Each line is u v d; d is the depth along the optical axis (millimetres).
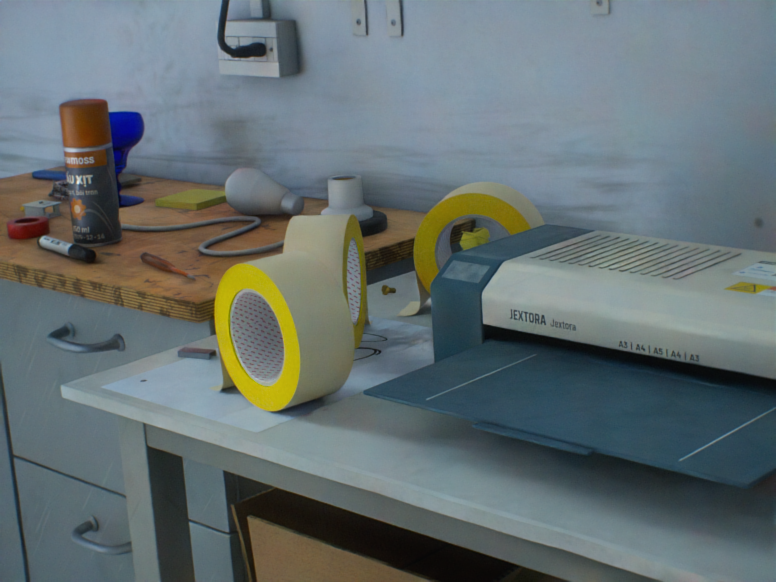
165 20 2195
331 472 1152
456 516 1069
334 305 1242
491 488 1087
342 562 1327
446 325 1293
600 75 1695
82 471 1823
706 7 1584
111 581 1834
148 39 2231
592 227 1750
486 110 1820
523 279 1245
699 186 1639
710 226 1641
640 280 1186
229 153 2163
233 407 1294
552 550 1055
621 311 1168
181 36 2178
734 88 1583
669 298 1154
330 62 1983
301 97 2035
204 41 2146
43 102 2453
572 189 1758
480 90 1819
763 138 1572
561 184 1767
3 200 2179
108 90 2326
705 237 1648
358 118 1971
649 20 1635
